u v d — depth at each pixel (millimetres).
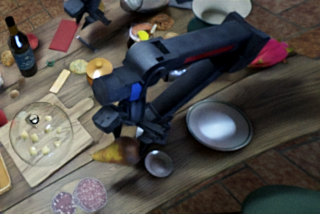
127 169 958
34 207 958
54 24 1319
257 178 1550
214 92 1025
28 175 990
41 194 973
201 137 952
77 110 1068
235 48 673
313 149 1582
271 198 1115
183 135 975
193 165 926
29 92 1172
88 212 905
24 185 998
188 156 941
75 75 1167
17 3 2517
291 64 1025
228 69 716
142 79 614
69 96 1127
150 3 1240
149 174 938
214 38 640
